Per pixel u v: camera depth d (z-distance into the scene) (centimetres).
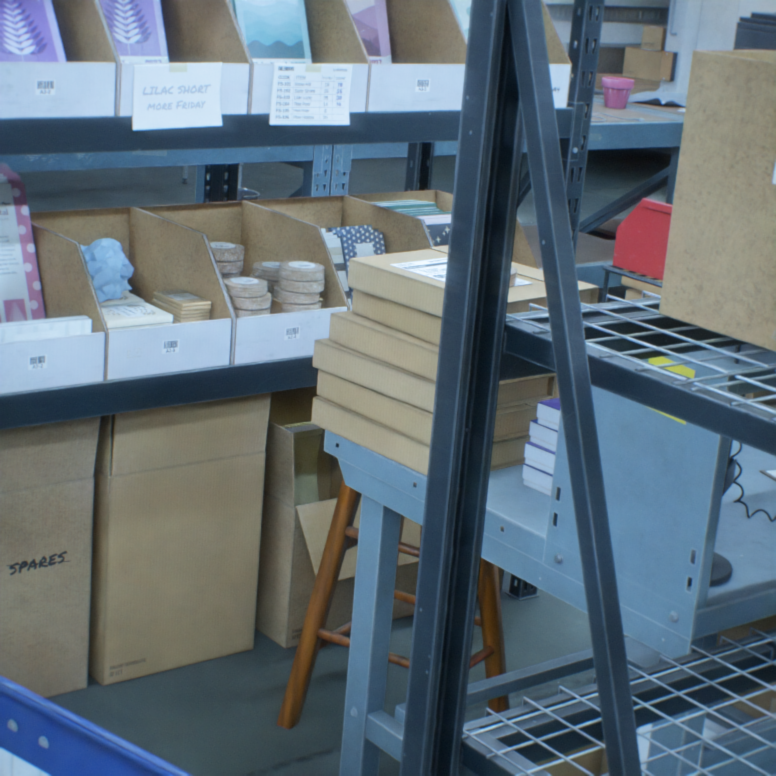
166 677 372.9
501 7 176.5
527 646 403.7
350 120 354.6
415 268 287.6
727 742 251.2
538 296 275.3
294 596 388.9
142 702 360.8
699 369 230.2
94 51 323.0
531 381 291.5
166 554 367.0
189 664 379.6
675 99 759.4
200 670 377.6
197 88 329.1
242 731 352.1
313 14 366.7
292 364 363.1
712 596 242.0
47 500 345.5
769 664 233.8
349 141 356.0
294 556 385.5
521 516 267.3
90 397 333.8
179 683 370.7
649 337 206.8
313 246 376.7
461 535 199.9
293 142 347.1
